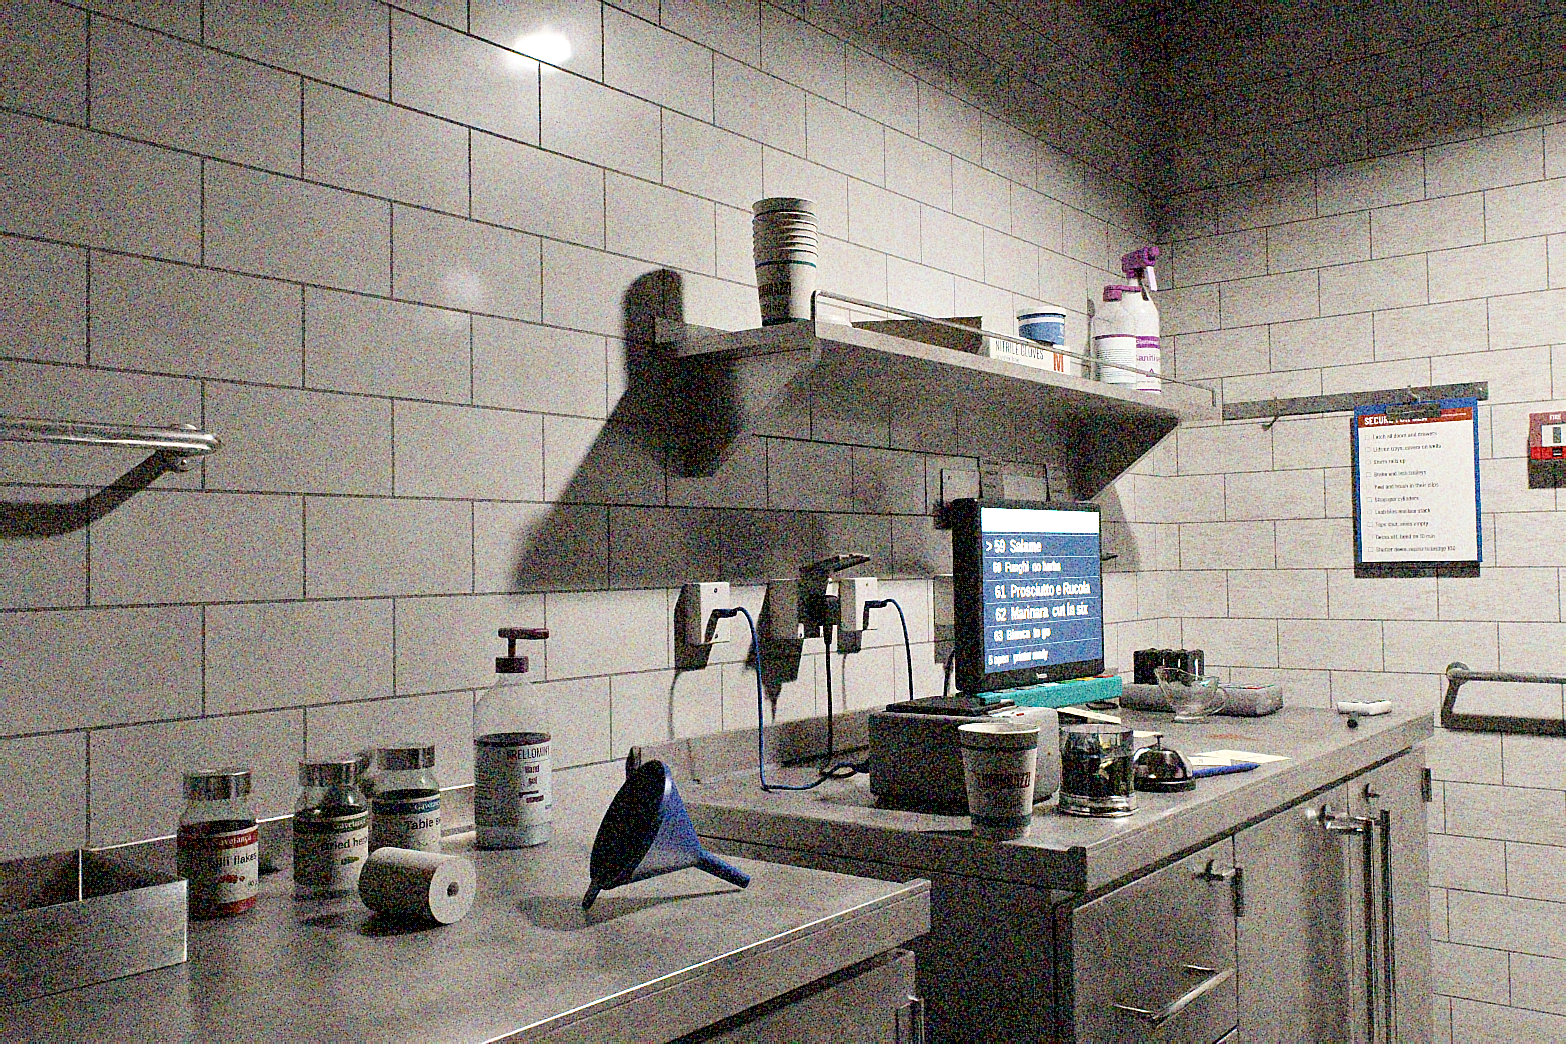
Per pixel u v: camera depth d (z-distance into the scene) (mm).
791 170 1985
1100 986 1356
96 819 1173
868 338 1666
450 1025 841
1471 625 2636
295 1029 838
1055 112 2666
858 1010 1115
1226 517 2940
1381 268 2750
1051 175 2644
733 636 1848
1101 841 1332
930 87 2299
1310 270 2837
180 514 1241
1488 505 2621
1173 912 1505
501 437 1540
